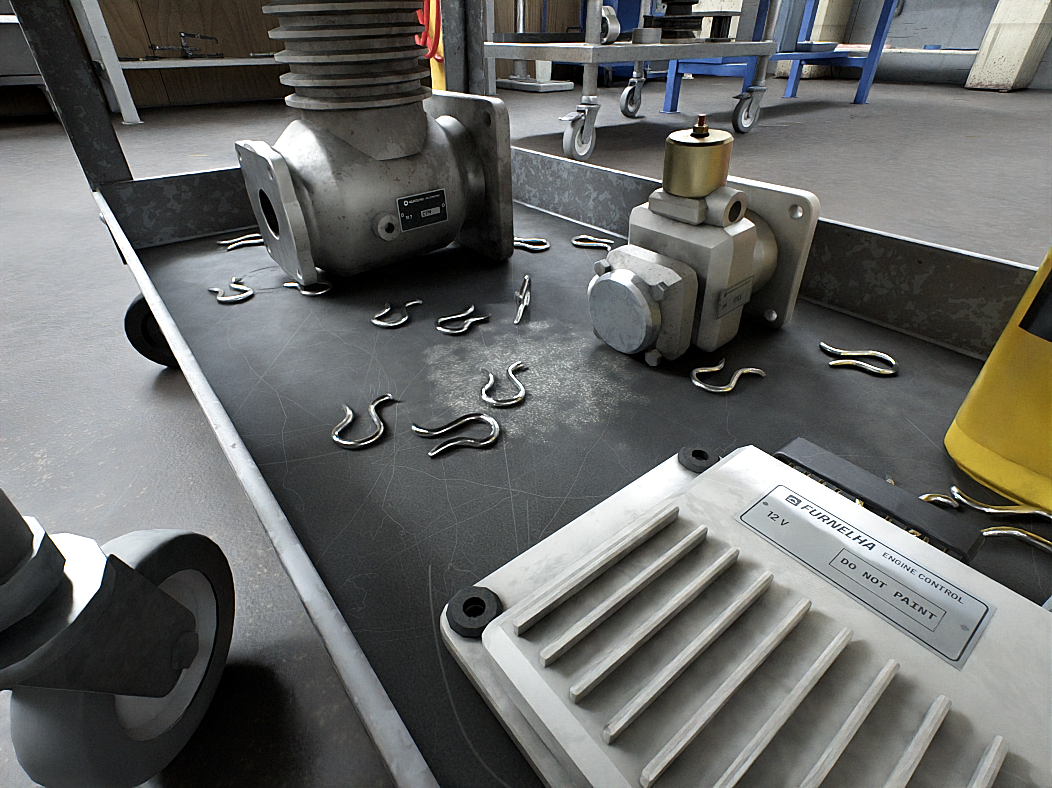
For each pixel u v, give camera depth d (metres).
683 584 0.191
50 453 0.516
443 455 0.309
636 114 2.571
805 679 0.157
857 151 1.789
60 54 0.502
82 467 0.499
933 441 0.320
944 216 1.167
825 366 0.391
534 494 0.283
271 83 3.087
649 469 0.299
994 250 0.988
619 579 0.193
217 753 0.302
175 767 0.296
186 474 0.491
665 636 0.175
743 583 0.192
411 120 0.466
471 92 0.764
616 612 0.182
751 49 1.889
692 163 0.339
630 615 0.181
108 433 0.541
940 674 0.165
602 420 0.337
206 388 0.240
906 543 0.207
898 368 0.380
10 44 2.088
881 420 0.337
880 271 0.432
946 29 3.946
